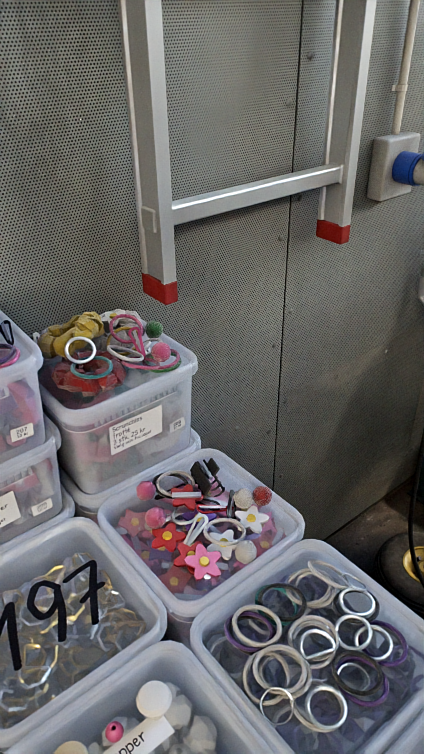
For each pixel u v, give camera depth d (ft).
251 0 2.628
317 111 3.171
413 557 4.431
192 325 3.273
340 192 3.288
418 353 5.186
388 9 3.177
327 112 3.154
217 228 3.082
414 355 5.153
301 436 4.535
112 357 2.317
